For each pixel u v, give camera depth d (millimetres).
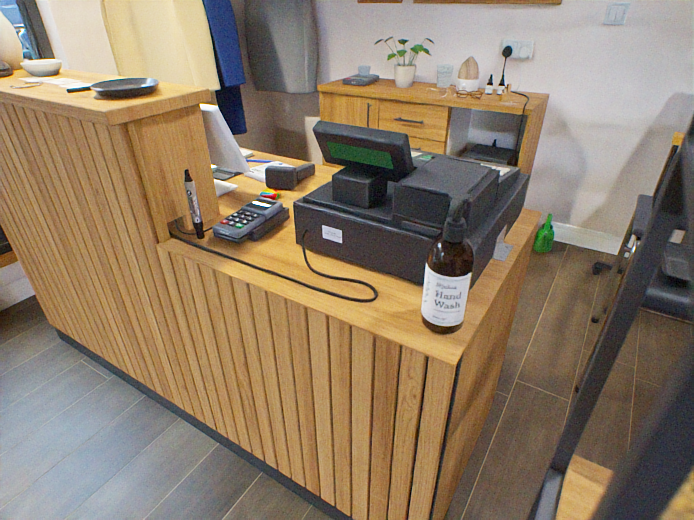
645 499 221
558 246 2494
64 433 1471
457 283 688
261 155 1572
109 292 1312
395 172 878
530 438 1435
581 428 606
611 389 1605
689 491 349
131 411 1545
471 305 816
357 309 800
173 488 1304
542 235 2394
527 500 1262
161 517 1232
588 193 2357
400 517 1000
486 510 1239
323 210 917
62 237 1310
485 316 809
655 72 1972
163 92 950
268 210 1059
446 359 689
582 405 588
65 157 1065
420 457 851
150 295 1168
